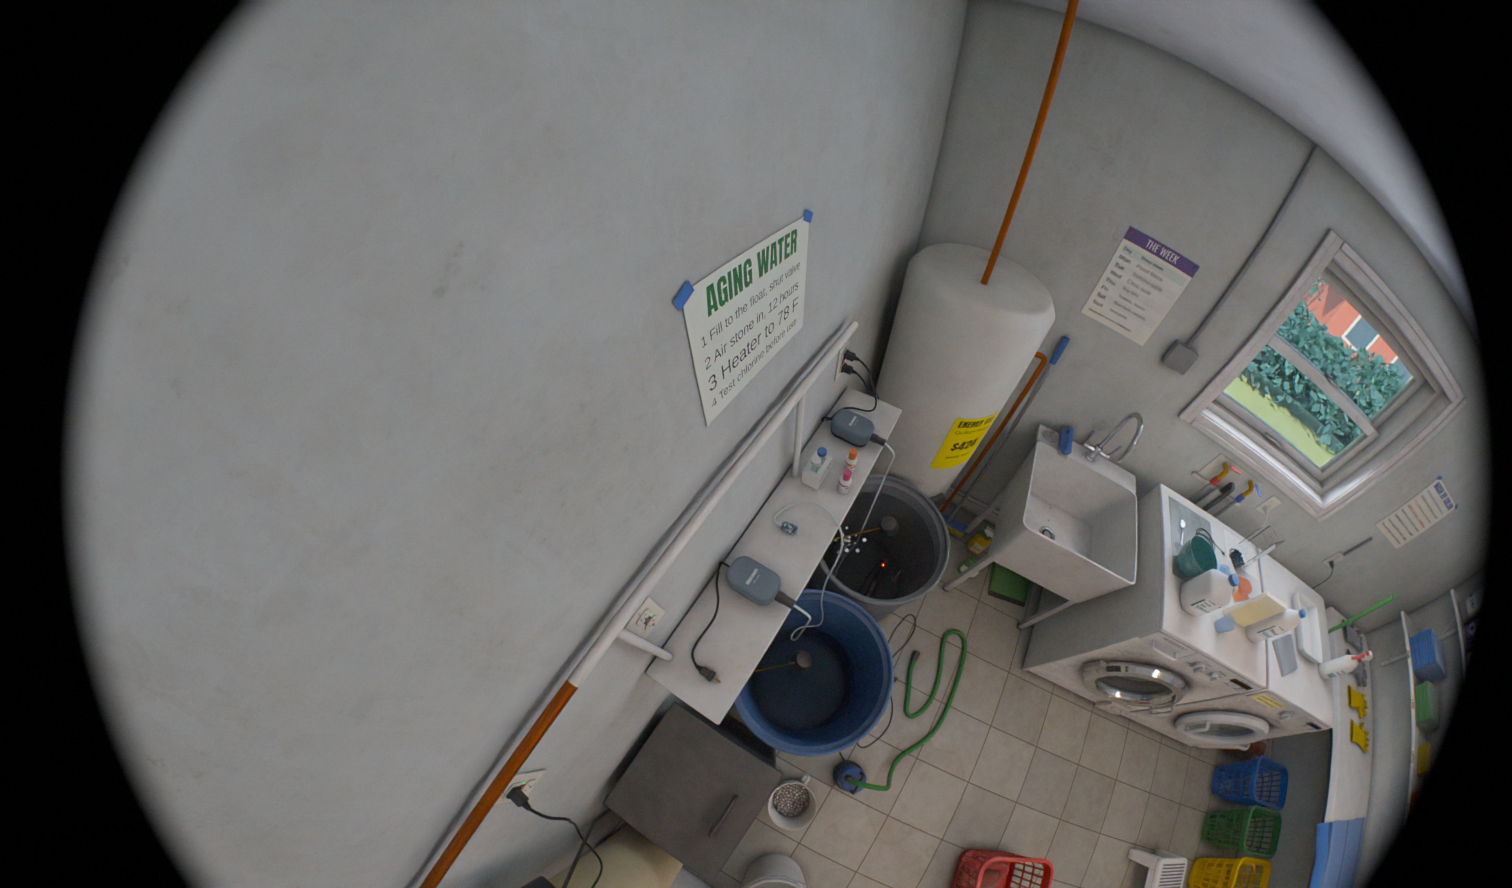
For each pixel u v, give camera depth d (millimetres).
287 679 136
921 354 1113
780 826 1239
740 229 409
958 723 1591
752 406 678
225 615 94
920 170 904
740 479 787
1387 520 500
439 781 302
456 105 122
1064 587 1362
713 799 843
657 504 539
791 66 312
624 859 713
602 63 172
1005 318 889
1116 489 1372
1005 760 1466
